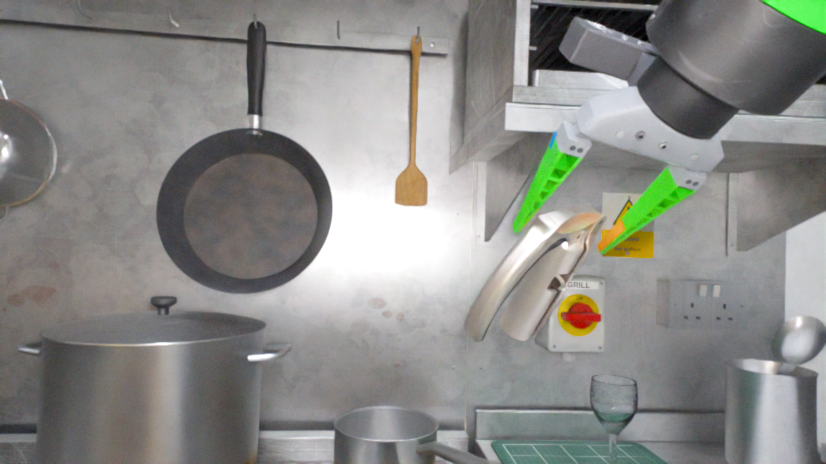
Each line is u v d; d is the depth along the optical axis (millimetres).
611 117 371
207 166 950
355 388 983
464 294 1004
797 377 857
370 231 990
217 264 923
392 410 828
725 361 959
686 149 393
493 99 757
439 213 1003
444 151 1005
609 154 888
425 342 996
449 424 998
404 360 992
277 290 973
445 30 1009
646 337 1035
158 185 958
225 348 664
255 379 724
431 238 1000
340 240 985
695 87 340
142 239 954
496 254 1011
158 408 617
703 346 1045
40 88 943
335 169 986
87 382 608
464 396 1001
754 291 1056
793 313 1064
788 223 926
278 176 964
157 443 617
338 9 992
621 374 1029
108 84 953
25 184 898
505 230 1013
